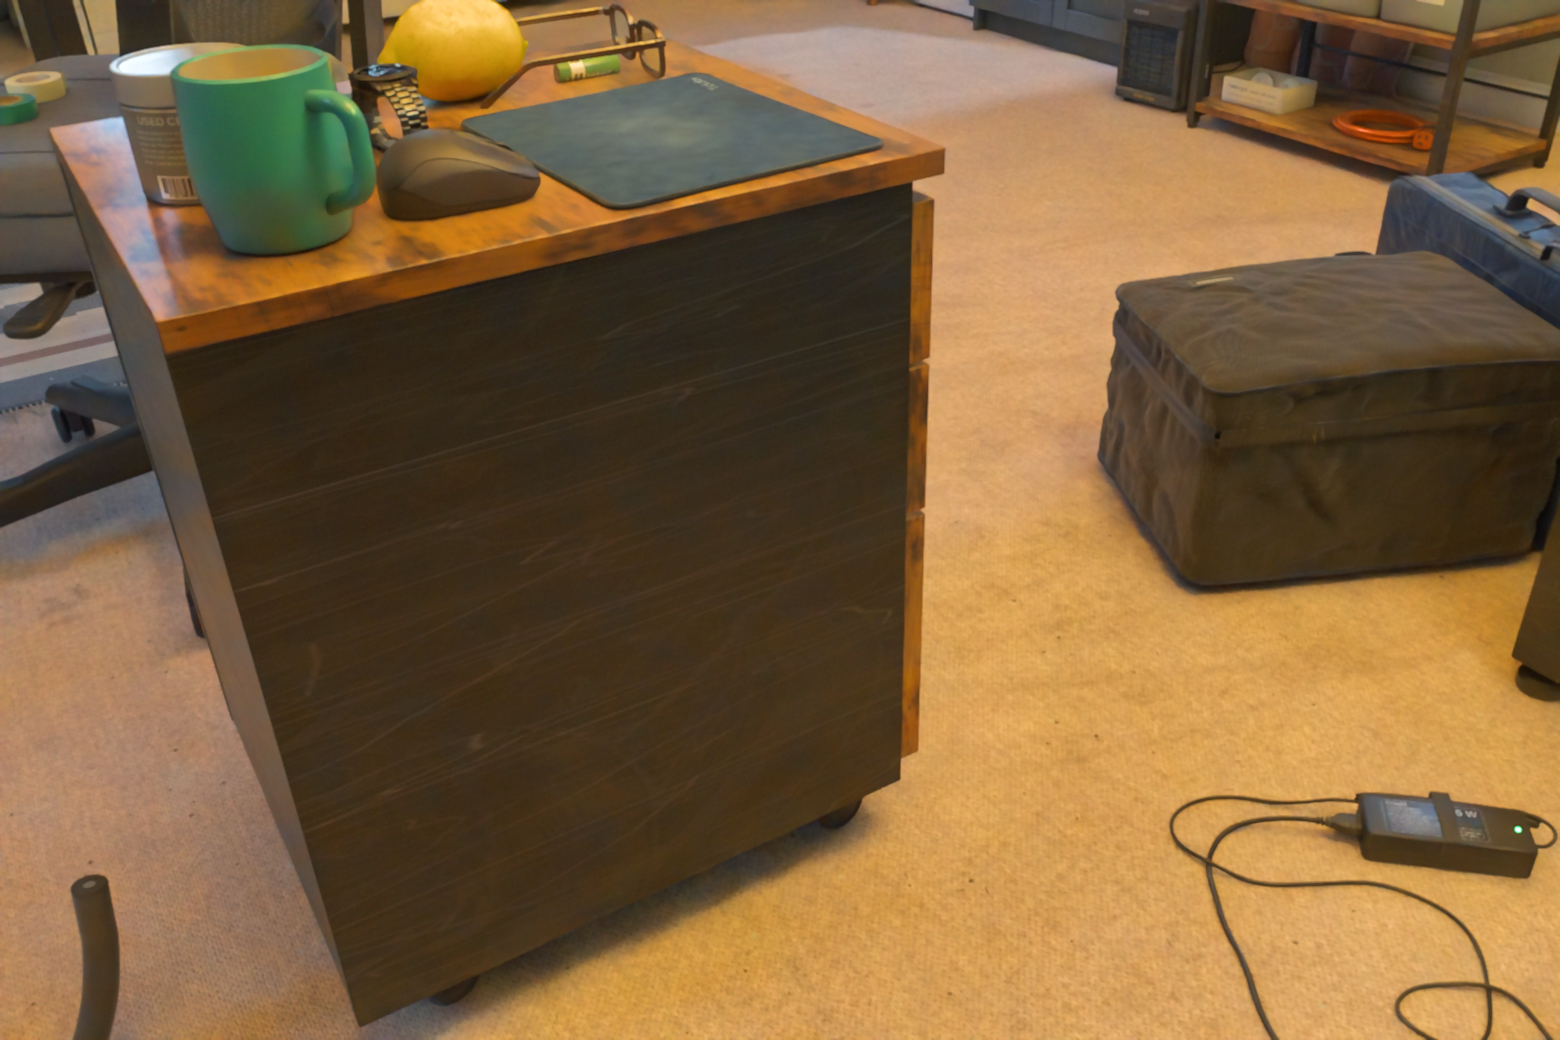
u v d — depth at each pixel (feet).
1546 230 5.020
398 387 2.446
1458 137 8.485
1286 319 4.604
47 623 4.805
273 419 2.351
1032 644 4.537
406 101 2.775
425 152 2.496
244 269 2.351
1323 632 4.546
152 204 2.663
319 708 2.652
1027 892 3.624
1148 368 4.896
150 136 2.582
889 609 3.380
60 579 5.042
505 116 3.086
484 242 2.429
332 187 2.374
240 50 2.419
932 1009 3.318
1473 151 8.242
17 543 5.264
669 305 2.665
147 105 2.548
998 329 6.685
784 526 3.077
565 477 2.714
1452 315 4.589
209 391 2.273
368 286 2.322
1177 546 4.771
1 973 3.494
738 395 2.849
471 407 2.539
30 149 4.340
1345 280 4.880
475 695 2.834
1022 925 3.530
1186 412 4.572
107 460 5.055
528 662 2.868
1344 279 4.890
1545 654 4.135
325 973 3.464
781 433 2.954
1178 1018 3.275
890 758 3.639
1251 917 3.530
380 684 2.701
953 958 3.446
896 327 2.992
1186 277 5.092
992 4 11.728
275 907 3.656
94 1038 3.151
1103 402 5.997
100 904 3.101
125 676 4.533
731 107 3.096
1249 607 4.677
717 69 3.435
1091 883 3.644
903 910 3.584
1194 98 9.314
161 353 2.241
